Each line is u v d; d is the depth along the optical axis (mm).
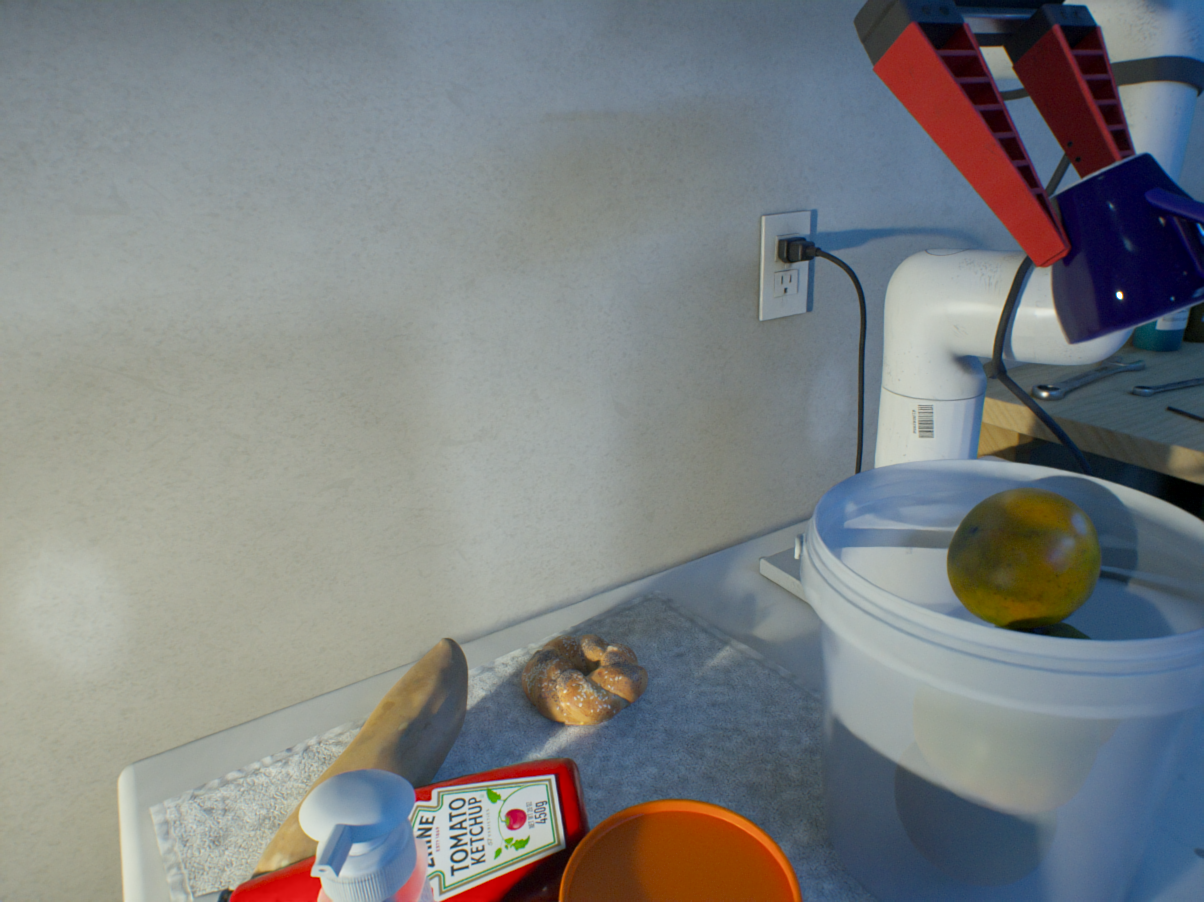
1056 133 373
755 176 841
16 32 505
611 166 750
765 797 498
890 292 631
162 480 626
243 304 619
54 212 541
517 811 423
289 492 681
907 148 946
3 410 559
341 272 650
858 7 847
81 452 591
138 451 611
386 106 631
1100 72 373
